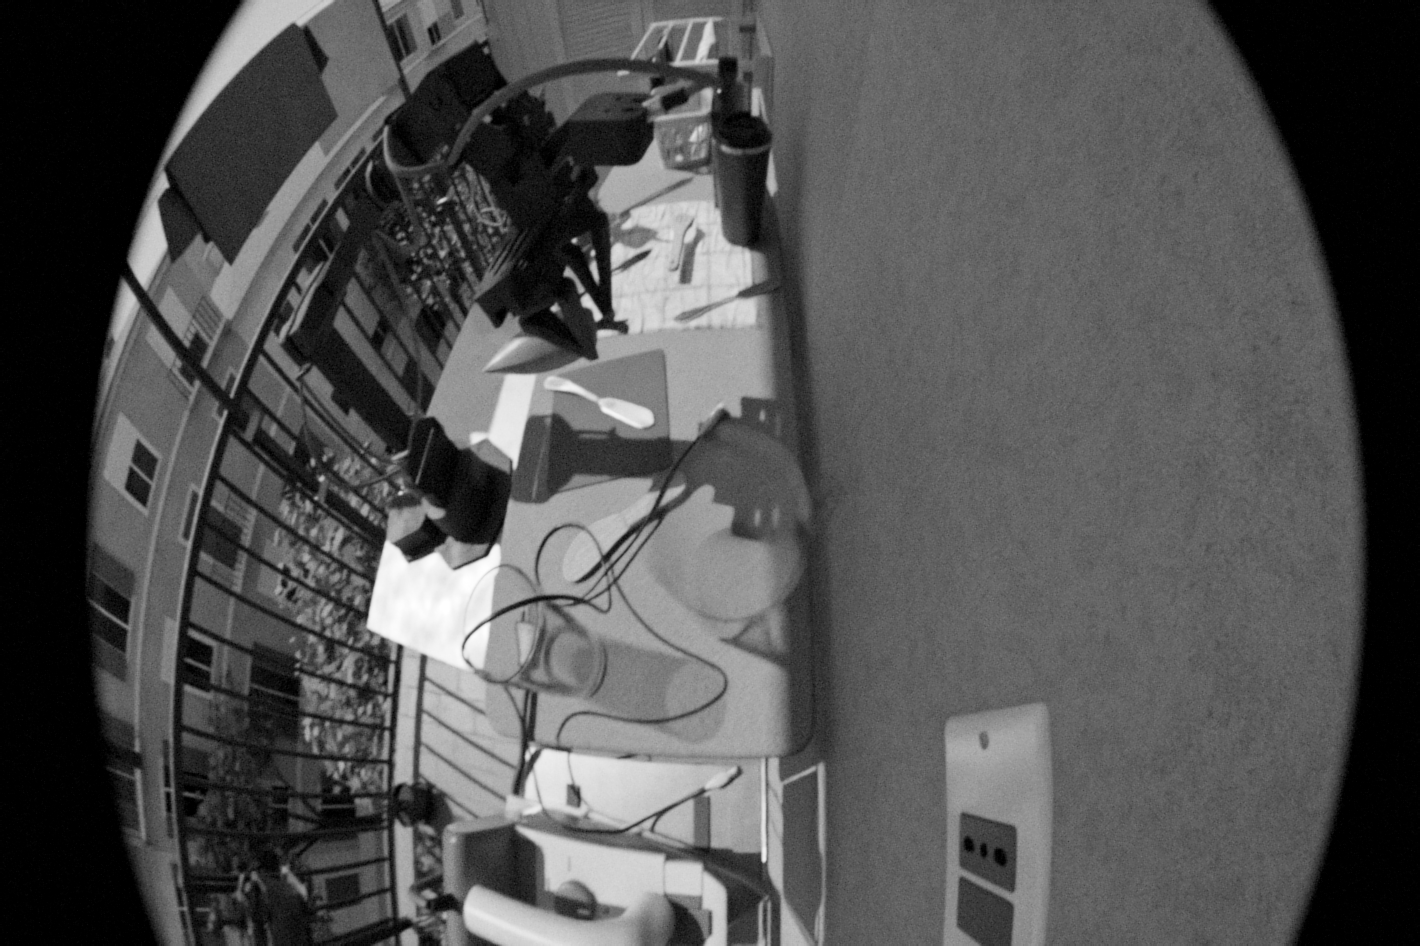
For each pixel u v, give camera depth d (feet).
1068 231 0.238
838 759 1.185
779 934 2.293
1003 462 0.416
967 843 0.431
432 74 0.355
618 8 3.252
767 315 1.640
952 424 0.541
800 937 1.589
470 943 0.641
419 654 4.062
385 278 3.049
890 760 0.772
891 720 0.783
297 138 0.911
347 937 1.949
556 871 0.873
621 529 1.336
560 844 0.895
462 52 0.379
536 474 1.432
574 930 0.643
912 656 0.696
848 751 1.083
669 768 1.180
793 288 1.952
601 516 1.377
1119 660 0.223
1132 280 0.172
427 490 1.606
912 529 0.704
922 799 0.608
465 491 1.788
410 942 2.959
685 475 1.383
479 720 3.868
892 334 0.749
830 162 1.061
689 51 3.962
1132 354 0.191
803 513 1.375
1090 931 0.187
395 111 0.382
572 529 1.364
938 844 0.530
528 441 1.477
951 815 0.481
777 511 1.374
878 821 0.808
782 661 1.232
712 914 0.844
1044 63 0.179
